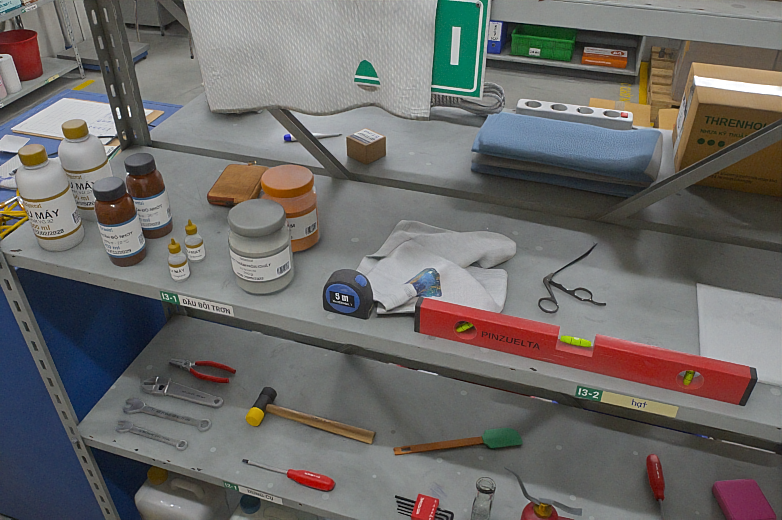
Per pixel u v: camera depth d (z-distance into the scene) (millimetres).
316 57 714
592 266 1101
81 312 1461
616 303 1026
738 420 849
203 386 1540
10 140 1664
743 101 1229
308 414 1449
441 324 947
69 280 1406
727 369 843
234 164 1331
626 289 1053
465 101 1537
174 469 1379
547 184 1314
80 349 1481
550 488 1326
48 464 1615
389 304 979
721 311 1004
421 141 1461
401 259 1068
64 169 1147
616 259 1117
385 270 1060
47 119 1780
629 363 880
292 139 1457
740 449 1401
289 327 1012
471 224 1200
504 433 1428
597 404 1507
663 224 1204
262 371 1579
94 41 1286
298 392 1527
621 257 1121
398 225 1184
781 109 1201
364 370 1583
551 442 1416
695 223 1205
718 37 603
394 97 719
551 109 1498
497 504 1297
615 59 4532
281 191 1051
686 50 3822
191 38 5312
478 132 1373
